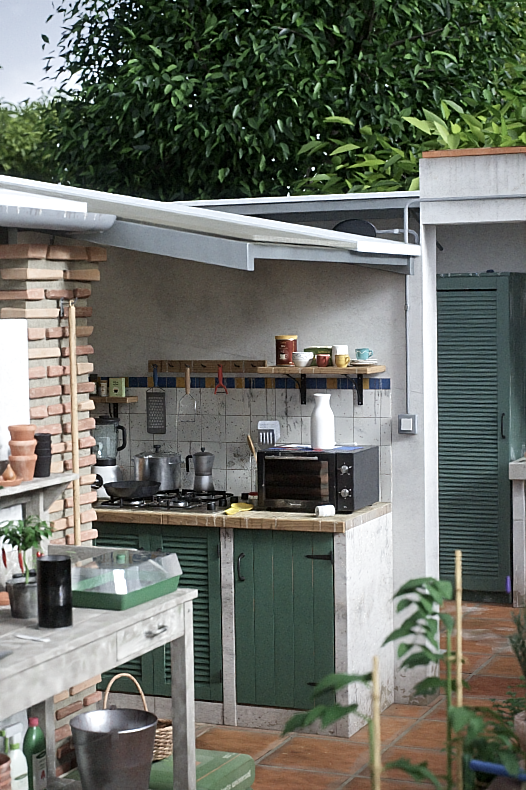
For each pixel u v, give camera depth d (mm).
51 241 7330
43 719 5088
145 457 6902
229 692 6472
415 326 6655
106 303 7252
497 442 8905
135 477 6960
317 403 6490
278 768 5881
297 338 6877
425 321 6670
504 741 3137
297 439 6899
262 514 6439
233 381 7006
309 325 6851
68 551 5053
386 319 6706
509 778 3738
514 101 11552
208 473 6880
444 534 9076
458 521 9039
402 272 6585
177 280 7096
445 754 6024
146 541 6583
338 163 11662
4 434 4976
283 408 6916
